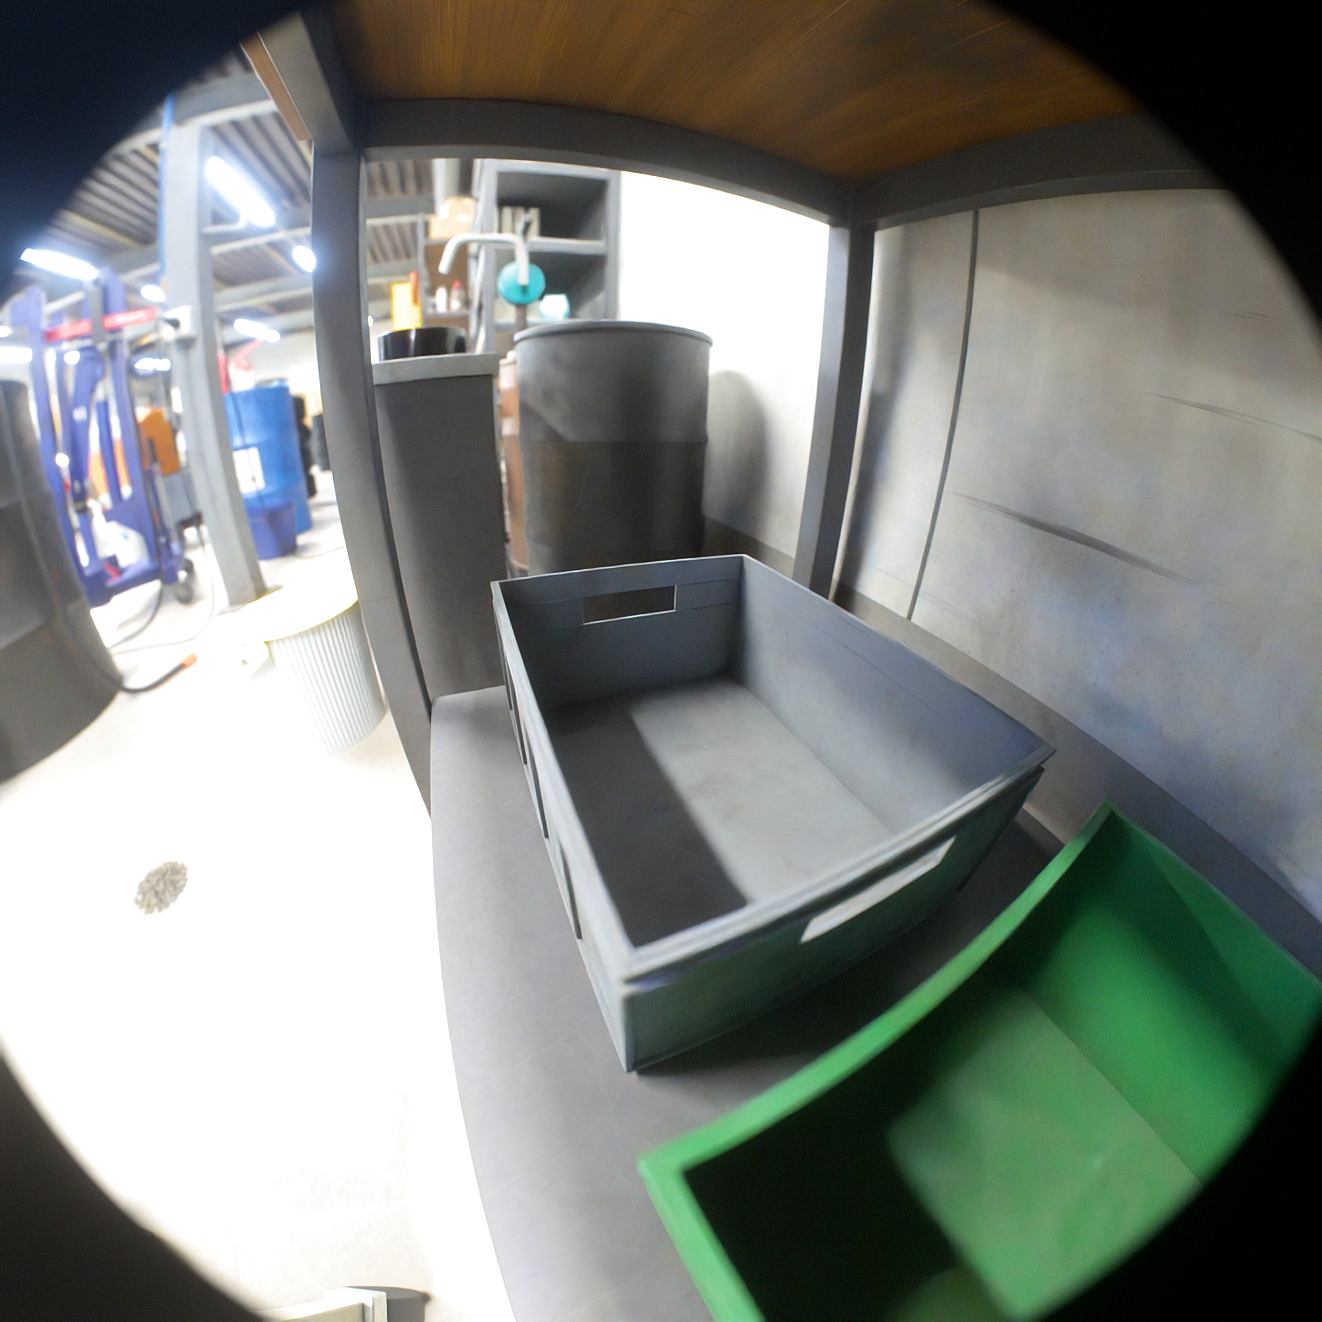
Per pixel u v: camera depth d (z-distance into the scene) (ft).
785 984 0.791
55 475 2.790
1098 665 1.127
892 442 1.749
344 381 1.070
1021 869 1.128
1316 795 0.490
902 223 1.173
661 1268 0.422
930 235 1.207
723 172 1.091
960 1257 0.354
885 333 1.591
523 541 4.050
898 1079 0.682
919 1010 0.396
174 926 1.318
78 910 1.183
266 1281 0.416
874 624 2.096
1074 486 1.088
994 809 0.744
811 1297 0.351
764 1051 0.781
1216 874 0.748
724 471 3.084
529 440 2.459
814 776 1.492
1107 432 0.934
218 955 1.282
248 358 40.355
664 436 2.372
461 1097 0.667
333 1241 0.594
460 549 2.145
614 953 0.477
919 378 1.521
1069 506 1.122
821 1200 0.501
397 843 1.943
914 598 1.863
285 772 2.251
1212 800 0.782
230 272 19.486
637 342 2.059
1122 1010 0.558
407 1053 1.166
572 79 0.712
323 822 1.987
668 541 2.727
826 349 1.646
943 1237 0.395
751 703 1.854
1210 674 0.784
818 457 1.878
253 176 10.662
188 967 1.194
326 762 2.360
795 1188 0.527
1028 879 1.093
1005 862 1.158
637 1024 0.599
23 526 1.611
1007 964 0.843
